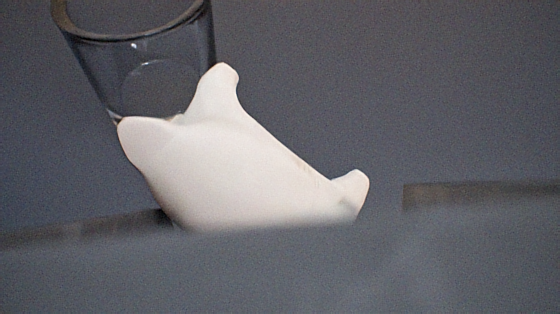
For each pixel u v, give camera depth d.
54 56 0.306
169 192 0.103
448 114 0.262
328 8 0.329
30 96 0.283
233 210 0.101
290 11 0.328
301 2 0.335
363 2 0.332
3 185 0.242
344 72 0.287
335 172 0.239
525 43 0.297
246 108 0.270
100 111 0.273
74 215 0.229
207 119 0.113
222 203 0.101
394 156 0.244
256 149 0.106
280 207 0.103
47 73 0.296
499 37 0.302
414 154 0.245
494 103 0.266
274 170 0.105
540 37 0.300
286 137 0.255
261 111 0.268
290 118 0.264
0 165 0.250
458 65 0.287
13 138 0.262
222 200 0.101
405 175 0.237
